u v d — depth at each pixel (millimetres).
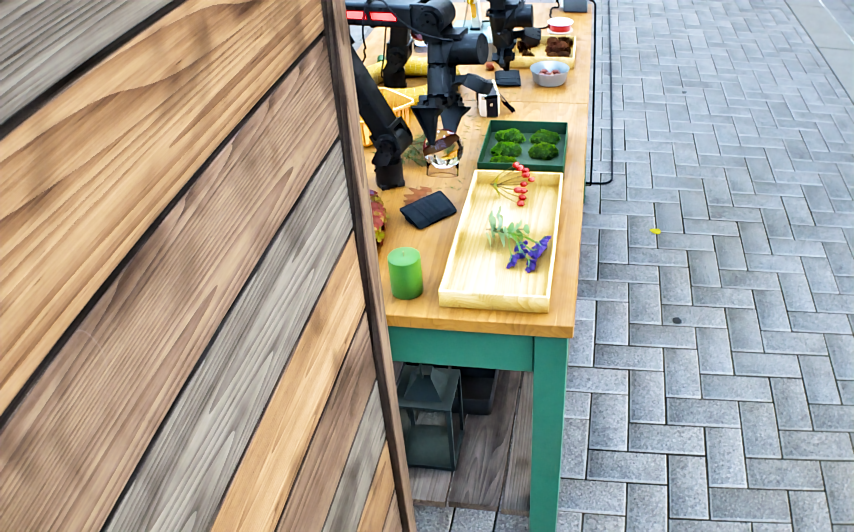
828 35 4620
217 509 721
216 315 704
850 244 2745
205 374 686
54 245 468
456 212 1614
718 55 4365
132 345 566
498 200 1629
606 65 4299
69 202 481
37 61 436
